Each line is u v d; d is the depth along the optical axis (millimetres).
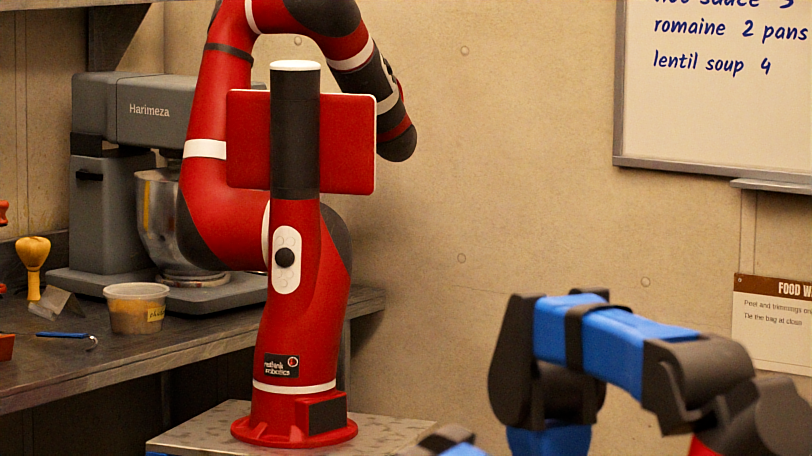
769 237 3563
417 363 4039
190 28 4269
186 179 3365
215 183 3348
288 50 4126
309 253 3219
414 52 3949
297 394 3228
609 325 1659
